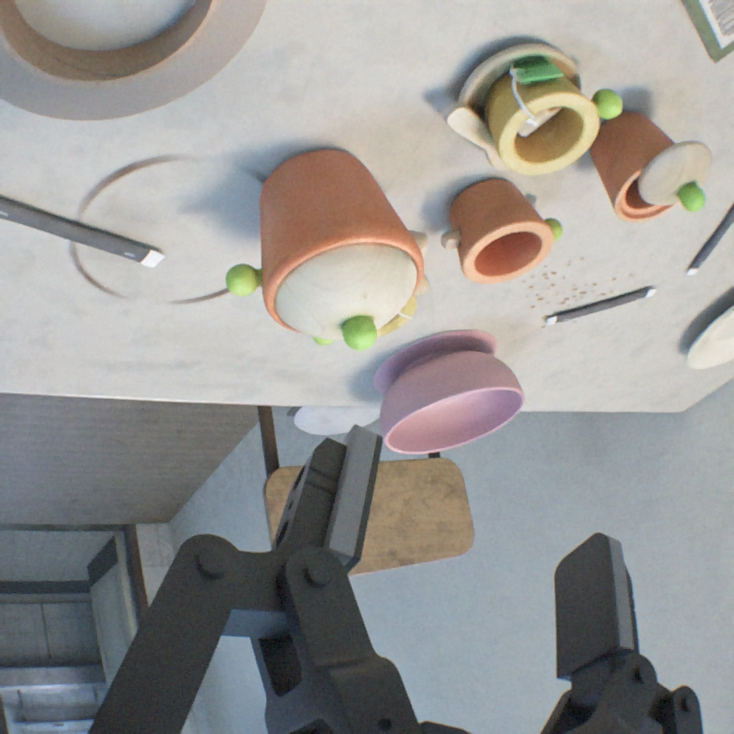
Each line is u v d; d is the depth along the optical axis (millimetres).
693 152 254
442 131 287
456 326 471
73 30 186
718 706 779
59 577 4009
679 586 909
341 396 532
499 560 1288
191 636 84
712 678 807
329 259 244
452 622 1390
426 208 338
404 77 251
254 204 303
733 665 778
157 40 198
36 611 4784
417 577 1514
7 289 302
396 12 218
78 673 4355
